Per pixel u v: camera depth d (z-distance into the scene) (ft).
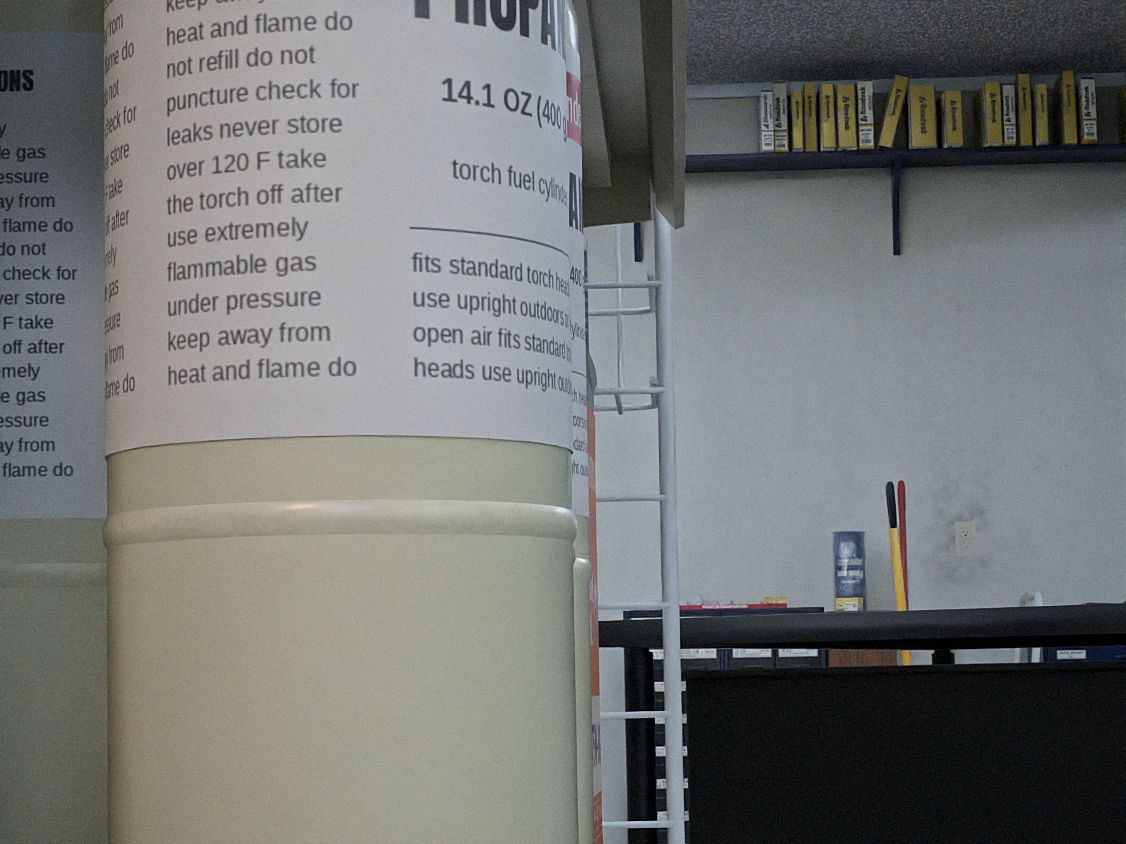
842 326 30.576
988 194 30.662
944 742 4.668
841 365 30.532
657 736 29.214
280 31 1.357
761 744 4.835
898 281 30.602
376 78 1.357
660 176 3.942
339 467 1.335
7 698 1.891
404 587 1.335
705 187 30.794
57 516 1.904
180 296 1.364
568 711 1.412
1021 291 30.537
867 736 4.738
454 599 1.346
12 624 1.896
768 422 30.499
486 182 1.379
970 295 30.555
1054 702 4.578
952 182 30.691
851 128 29.844
